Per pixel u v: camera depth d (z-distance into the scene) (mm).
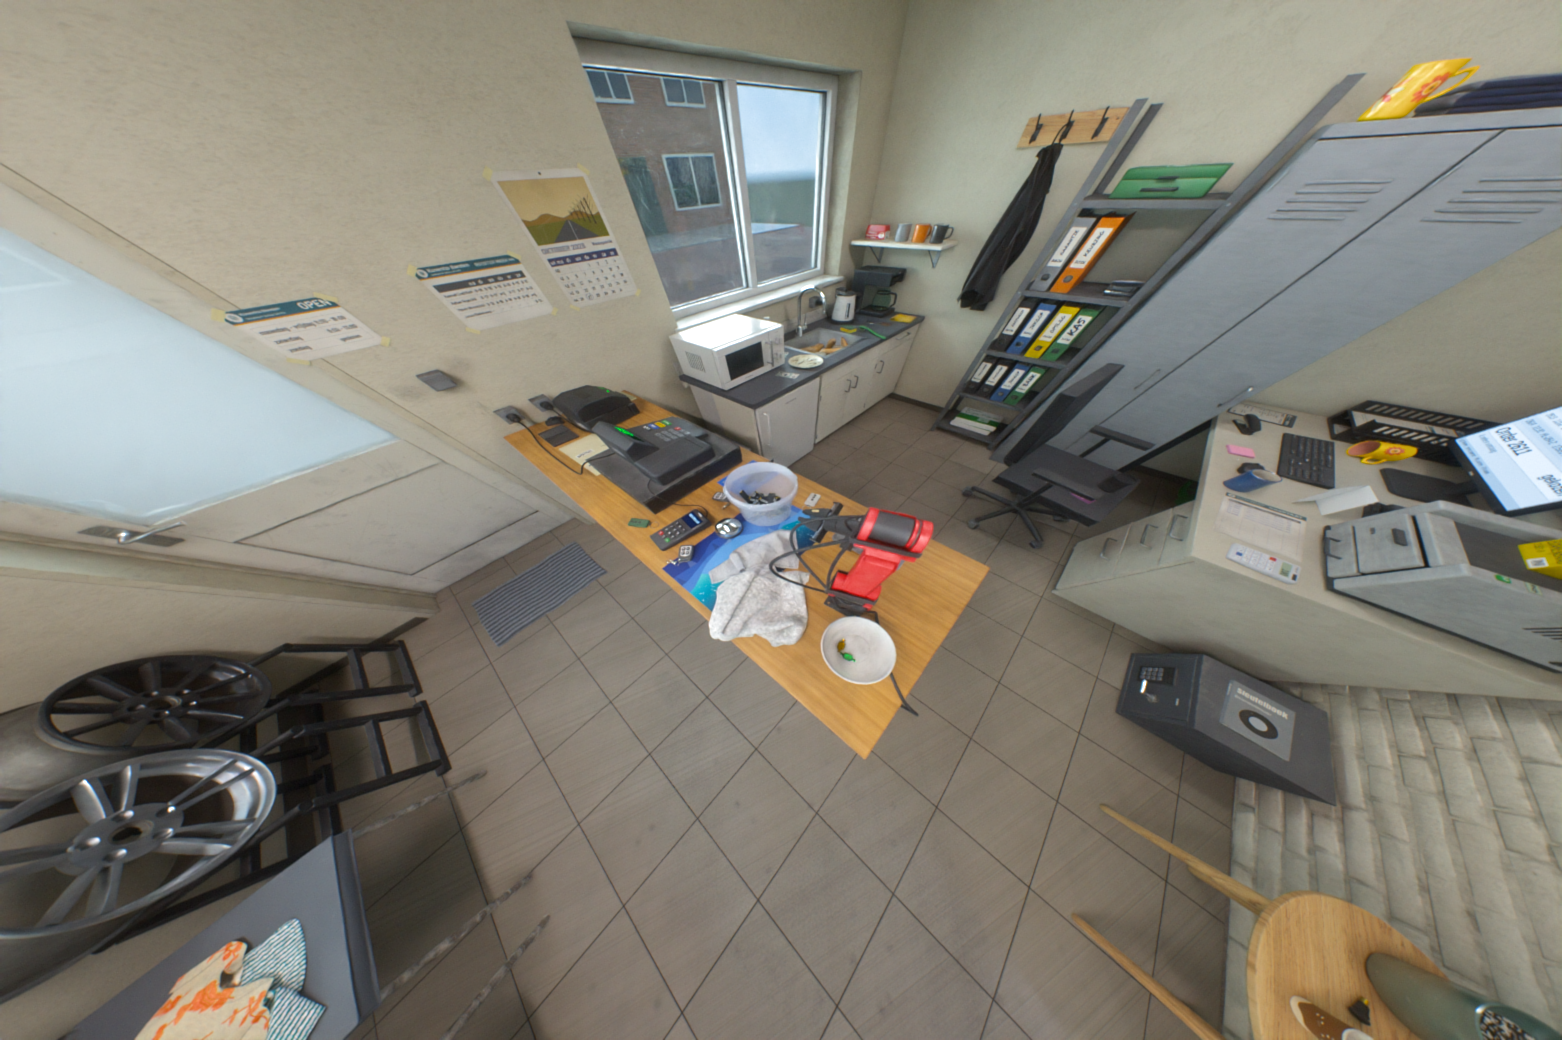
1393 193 830
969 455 2322
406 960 901
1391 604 818
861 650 655
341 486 1160
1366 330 1001
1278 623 995
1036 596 1562
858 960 869
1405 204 831
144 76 537
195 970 650
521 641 1517
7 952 570
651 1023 817
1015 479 1500
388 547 1414
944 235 1697
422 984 872
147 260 631
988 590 1594
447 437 1171
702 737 1228
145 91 544
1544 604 662
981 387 2054
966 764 1140
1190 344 1251
